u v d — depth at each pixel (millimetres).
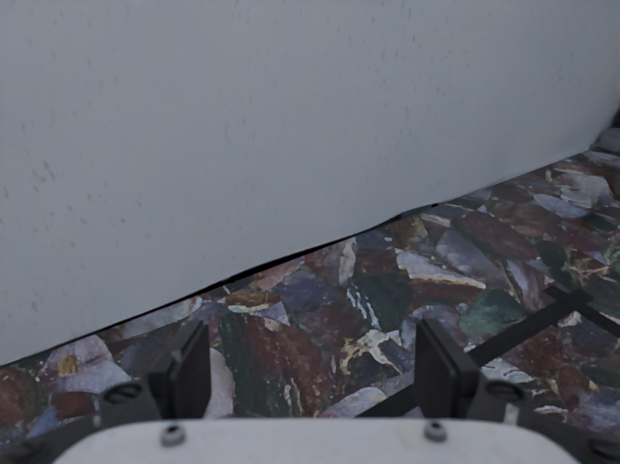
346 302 367
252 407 285
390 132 411
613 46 538
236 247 387
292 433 77
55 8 232
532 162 573
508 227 460
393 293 376
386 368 309
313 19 314
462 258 416
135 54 264
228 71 303
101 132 275
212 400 290
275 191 378
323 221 425
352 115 375
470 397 111
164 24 266
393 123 408
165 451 72
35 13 229
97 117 269
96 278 324
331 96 354
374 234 454
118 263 327
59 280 309
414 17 361
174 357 118
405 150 440
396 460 68
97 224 303
